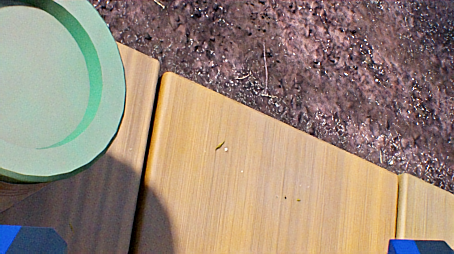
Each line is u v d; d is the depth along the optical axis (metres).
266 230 0.523
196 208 0.504
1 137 0.380
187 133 0.514
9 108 0.385
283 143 0.547
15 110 0.386
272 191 0.533
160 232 0.488
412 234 0.581
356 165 0.572
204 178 0.512
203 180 0.511
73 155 0.388
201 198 0.507
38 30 0.403
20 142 0.384
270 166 0.537
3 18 0.395
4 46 0.392
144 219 0.486
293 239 0.531
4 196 0.399
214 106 0.529
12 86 0.389
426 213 0.593
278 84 1.705
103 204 0.475
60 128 0.395
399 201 0.588
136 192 0.487
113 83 0.408
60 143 0.390
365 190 0.570
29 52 0.397
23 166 0.374
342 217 0.555
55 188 0.464
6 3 0.398
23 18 0.400
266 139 0.541
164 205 0.494
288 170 0.543
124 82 0.411
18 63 0.393
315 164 0.555
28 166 0.376
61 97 0.399
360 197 0.567
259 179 0.531
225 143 0.526
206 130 0.521
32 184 0.389
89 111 0.402
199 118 0.521
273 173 0.537
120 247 0.473
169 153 0.504
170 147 0.506
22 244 0.133
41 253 0.131
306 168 0.551
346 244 0.551
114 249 0.471
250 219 0.520
